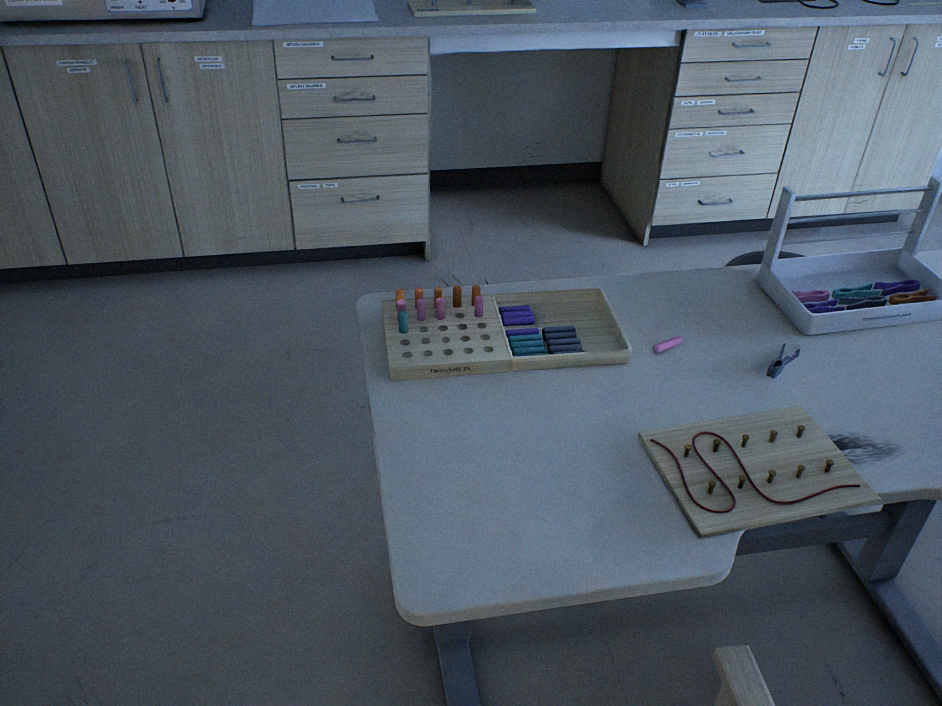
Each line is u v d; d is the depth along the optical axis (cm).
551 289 170.7
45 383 264.3
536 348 151.0
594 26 281.3
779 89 311.2
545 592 112.2
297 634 196.5
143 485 231.7
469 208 365.7
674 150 318.4
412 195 309.3
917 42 306.5
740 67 302.9
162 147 281.2
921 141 337.0
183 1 260.9
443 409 140.6
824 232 359.3
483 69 348.3
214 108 276.6
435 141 363.6
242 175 292.4
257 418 254.8
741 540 190.3
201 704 182.0
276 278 316.5
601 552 117.8
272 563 212.3
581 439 135.9
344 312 300.4
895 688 190.6
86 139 274.9
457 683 183.2
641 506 124.9
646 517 123.2
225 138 283.4
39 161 276.4
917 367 154.2
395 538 118.6
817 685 190.6
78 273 311.0
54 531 218.0
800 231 359.3
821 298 168.8
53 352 276.7
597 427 138.3
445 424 137.7
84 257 299.8
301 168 294.9
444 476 128.4
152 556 212.8
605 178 382.5
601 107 368.5
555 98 362.0
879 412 143.7
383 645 194.9
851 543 218.1
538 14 285.2
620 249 342.1
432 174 373.5
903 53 311.8
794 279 175.8
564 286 171.8
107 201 288.9
